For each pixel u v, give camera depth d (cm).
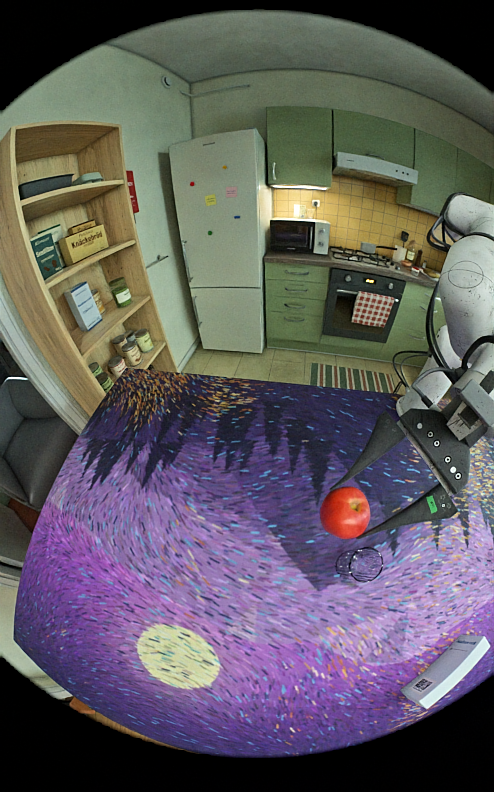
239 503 44.7
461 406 13.8
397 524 17.2
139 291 93.1
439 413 17.8
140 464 51.1
